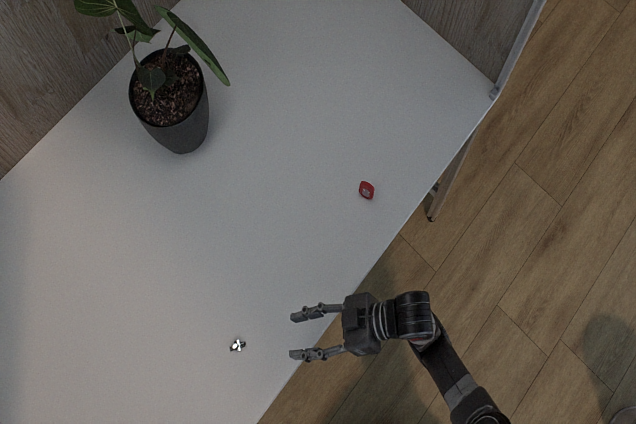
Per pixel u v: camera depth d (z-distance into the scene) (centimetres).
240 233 131.6
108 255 129.8
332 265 129.3
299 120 140.7
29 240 130.9
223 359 122.7
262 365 122.4
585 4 251.5
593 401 199.3
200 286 127.7
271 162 137.2
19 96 126.1
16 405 119.6
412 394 199.8
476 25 135.5
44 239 131.0
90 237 131.2
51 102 134.9
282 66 145.5
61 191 134.7
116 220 132.5
